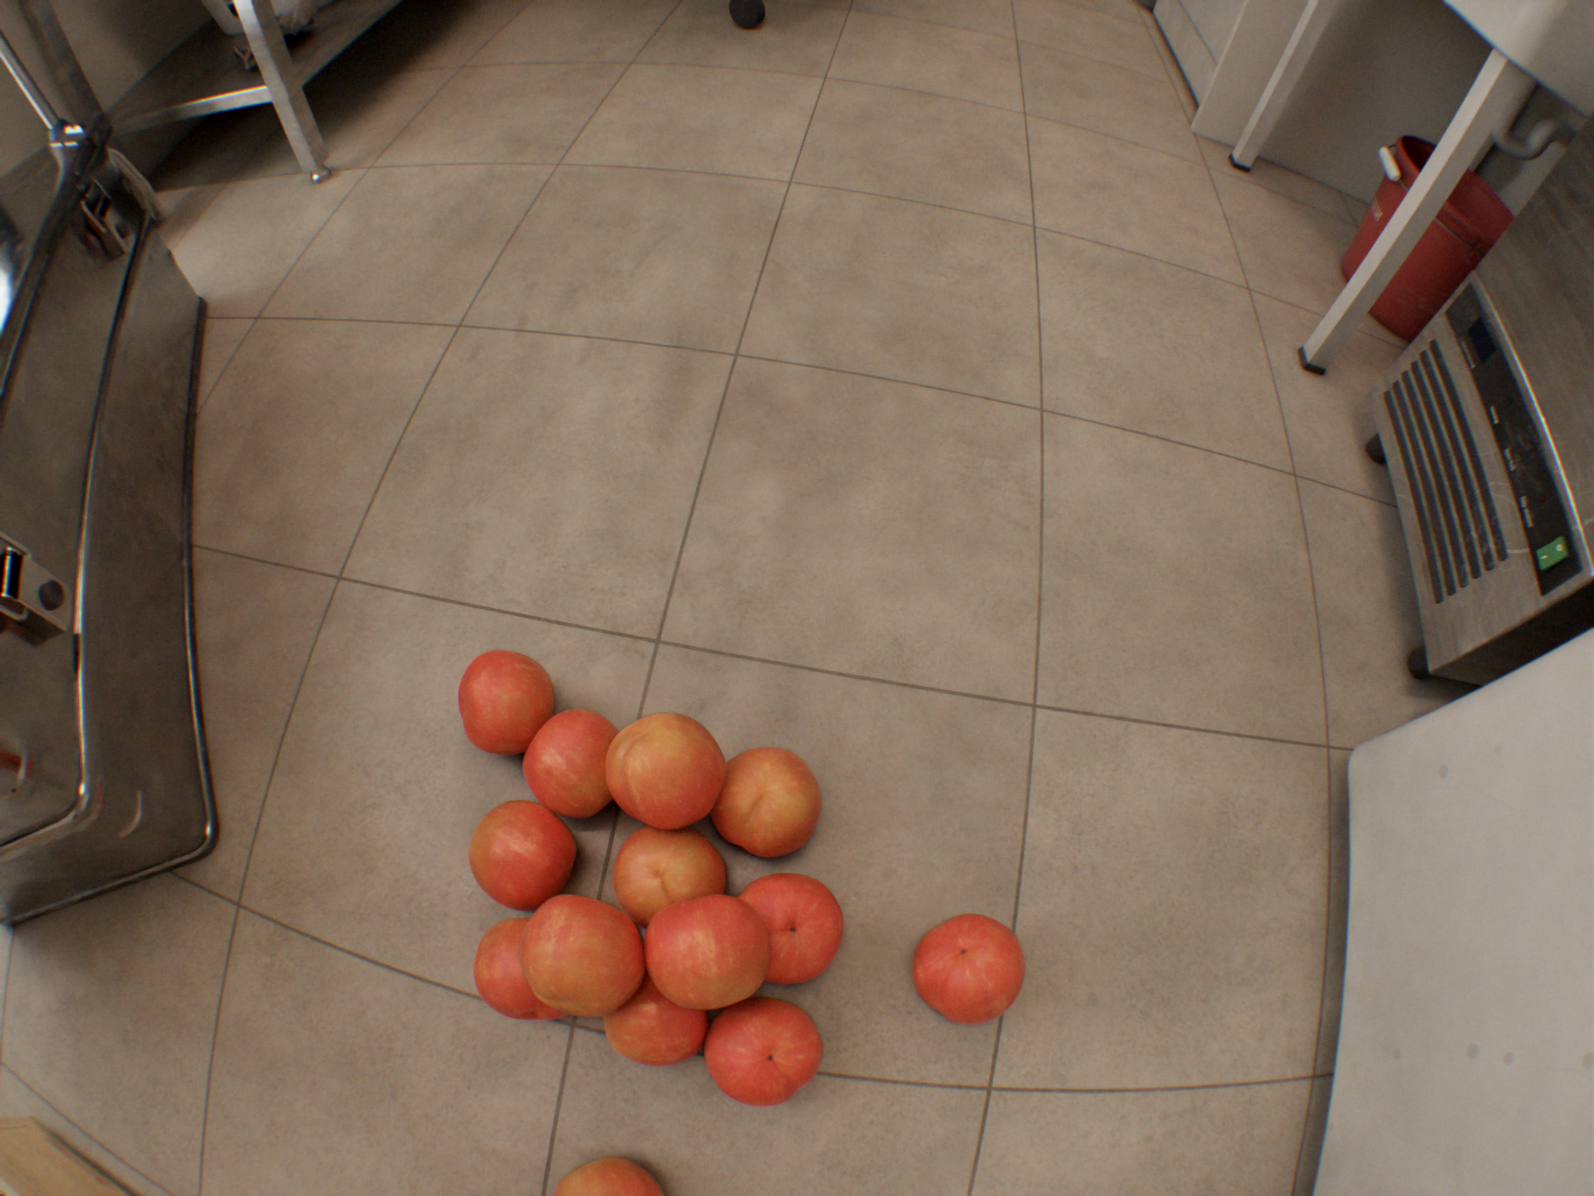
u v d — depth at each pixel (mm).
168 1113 431
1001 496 742
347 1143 455
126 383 585
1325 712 663
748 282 847
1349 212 1073
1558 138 570
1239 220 999
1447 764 459
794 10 1198
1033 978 556
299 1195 424
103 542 501
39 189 451
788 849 552
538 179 927
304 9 778
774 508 722
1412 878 467
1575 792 318
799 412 770
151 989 480
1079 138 1049
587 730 547
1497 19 383
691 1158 484
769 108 1020
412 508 703
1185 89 1196
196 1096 445
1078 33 1259
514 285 834
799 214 906
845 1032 534
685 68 1073
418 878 561
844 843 598
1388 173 770
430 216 892
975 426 776
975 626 683
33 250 405
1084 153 1029
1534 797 357
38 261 413
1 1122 322
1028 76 1134
